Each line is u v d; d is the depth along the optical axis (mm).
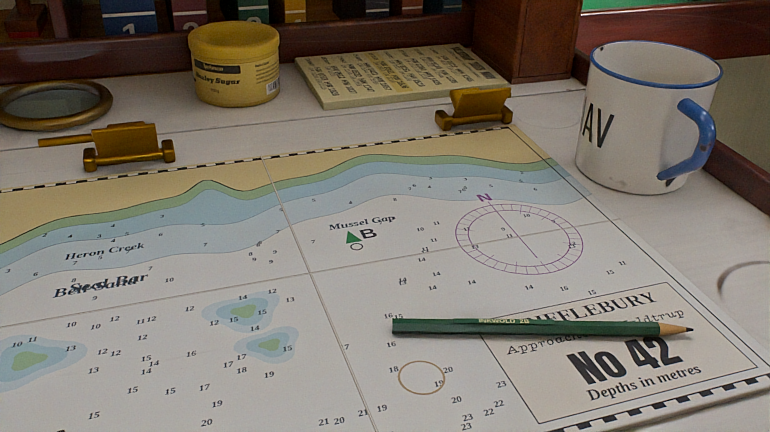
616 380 340
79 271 398
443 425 314
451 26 715
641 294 395
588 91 492
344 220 449
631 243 436
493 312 379
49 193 466
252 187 480
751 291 407
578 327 361
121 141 489
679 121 461
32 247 416
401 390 330
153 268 402
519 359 350
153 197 465
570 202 475
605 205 481
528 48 639
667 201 487
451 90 586
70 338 353
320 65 658
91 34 736
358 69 653
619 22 797
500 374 341
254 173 495
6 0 792
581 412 322
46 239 423
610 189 499
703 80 496
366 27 689
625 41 514
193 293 385
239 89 585
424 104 611
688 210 478
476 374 340
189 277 396
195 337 356
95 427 307
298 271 404
